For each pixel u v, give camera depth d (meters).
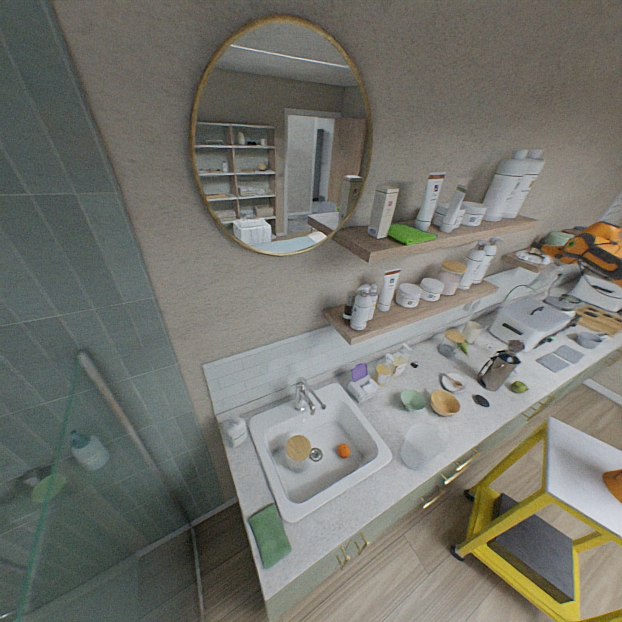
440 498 1.725
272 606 0.969
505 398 1.300
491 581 1.437
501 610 1.359
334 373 1.334
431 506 1.686
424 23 0.656
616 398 2.437
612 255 0.957
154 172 0.562
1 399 0.666
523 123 1.011
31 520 0.933
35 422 0.740
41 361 0.658
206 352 0.895
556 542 1.331
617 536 0.881
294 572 0.765
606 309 2.001
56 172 0.491
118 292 0.651
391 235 0.811
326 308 1.060
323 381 1.328
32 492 0.769
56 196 0.508
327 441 1.206
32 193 0.493
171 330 0.787
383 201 0.746
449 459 1.045
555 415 2.289
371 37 0.617
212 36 0.495
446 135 0.870
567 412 2.321
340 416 1.258
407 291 1.060
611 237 1.050
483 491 1.576
